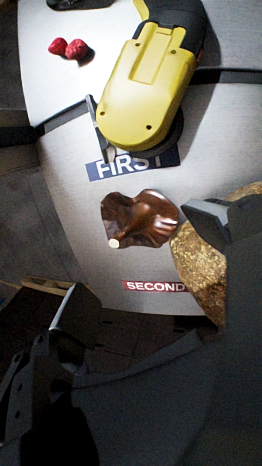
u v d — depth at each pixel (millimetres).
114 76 77
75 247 235
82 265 251
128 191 169
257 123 96
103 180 170
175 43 54
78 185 181
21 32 70
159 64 67
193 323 1088
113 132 100
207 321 1066
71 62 103
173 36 51
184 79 71
